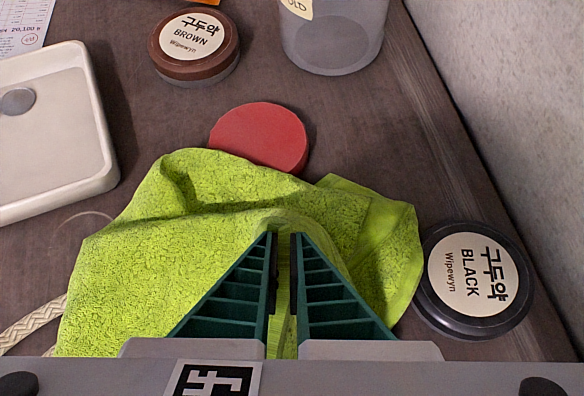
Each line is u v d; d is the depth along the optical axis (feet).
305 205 0.947
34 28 1.310
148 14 1.327
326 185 1.018
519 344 0.877
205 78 1.160
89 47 1.273
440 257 0.887
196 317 0.352
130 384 0.222
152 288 0.845
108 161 1.010
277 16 1.307
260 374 0.229
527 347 0.874
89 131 1.123
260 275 0.436
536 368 0.239
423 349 0.296
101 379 0.224
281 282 0.523
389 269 0.896
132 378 0.225
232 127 1.071
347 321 0.351
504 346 0.876
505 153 1.002
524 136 0.922
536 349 0.872
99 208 1.039
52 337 0.909
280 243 0.529
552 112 0.825
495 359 0.866
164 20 1.211
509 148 0.983
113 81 1.213
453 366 0.239
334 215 0.909
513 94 0.928
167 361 0.238
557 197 0.861
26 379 0.215
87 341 0.802
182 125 1.140
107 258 0.849
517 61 0.893
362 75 1.197
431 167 1.063
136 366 0.233
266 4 1.331
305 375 0.230
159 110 1.163
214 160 0.992
